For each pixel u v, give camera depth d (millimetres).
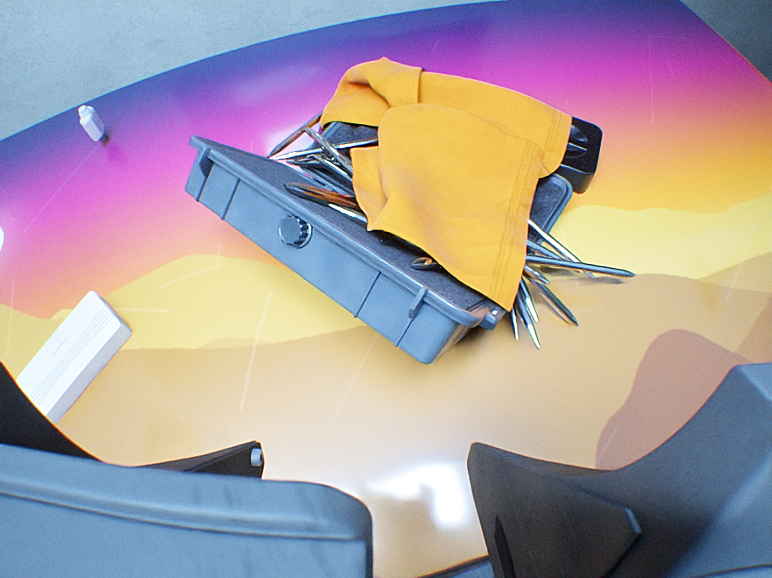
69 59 752
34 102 799
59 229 447
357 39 561
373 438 344
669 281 392
